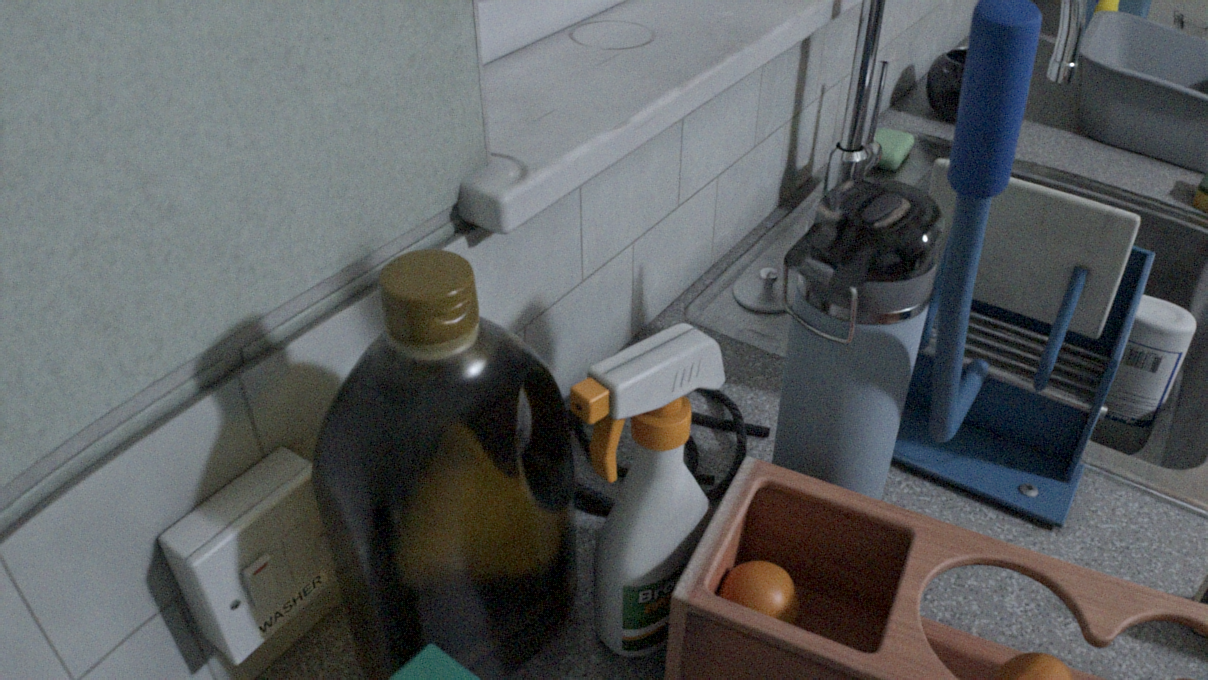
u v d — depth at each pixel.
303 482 0.498
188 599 0.489
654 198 0.799
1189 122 1.130
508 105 0.681
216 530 0.469
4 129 0.331
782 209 1.059
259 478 0.499
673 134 0.788
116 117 0.379
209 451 0.479
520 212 0.590
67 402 0.404
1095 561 0.655
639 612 0.557
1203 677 0.568
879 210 0.534
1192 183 1.143
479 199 0.581
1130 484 0.713
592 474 0.718
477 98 0.572
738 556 0.620
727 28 0.824
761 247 0.984
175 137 0.408
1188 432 0.895
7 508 0.389
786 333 0.865
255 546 0.483
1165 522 0.684
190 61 0.400
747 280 0.922
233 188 0.445
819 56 1.010
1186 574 0.642
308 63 0.457
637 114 0.676
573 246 0.713
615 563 0.540
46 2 0.325
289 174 0.471
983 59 0.372
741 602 0.558
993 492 0.695
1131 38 1.348
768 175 1.004
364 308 0.541
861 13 0.908
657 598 0.556
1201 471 0.724
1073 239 0.637
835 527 0.578
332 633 0.600
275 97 0.447
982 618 0.617
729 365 0.829
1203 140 1.133
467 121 0.572
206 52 0.406
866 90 0.948
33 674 0.412
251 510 0.479
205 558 0.455
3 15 0.306
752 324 0.875
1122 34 1.350
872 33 0.912
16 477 0.390
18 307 0.367
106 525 0.436
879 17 0.903
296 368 0.512
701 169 0.858
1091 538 0.673
